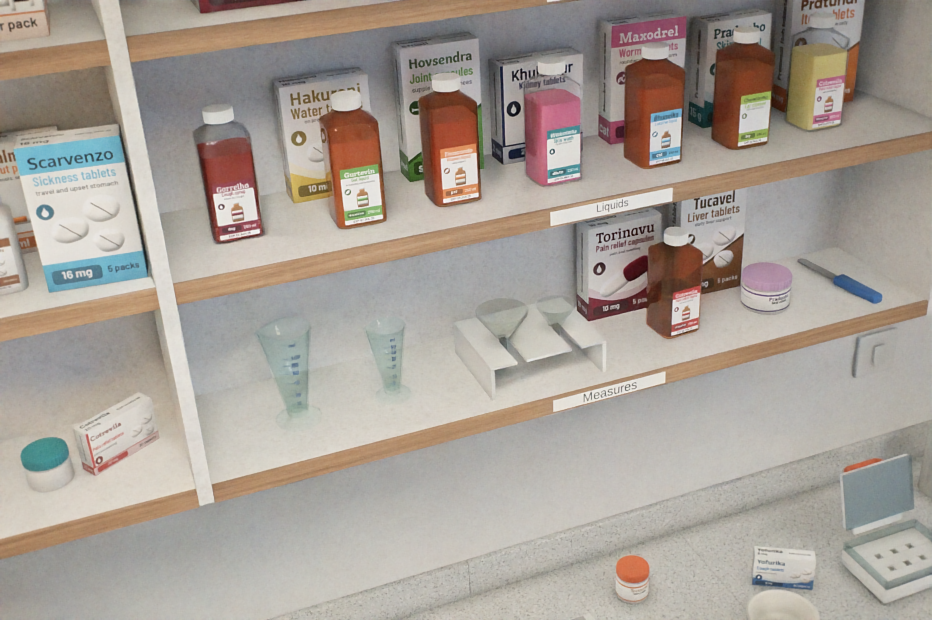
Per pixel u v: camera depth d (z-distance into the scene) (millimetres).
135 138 1121
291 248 1275
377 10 1159
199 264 1248
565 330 1526
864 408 2050
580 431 1814
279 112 1353
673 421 1883
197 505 1329
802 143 1506
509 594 1856
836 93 1528
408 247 1290
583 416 1803
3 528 1274
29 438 1437
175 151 1362
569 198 1371
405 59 1369
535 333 1521
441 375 1530
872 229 1744
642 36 1480
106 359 1442
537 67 1441
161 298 1202
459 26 1432
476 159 1349
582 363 1542
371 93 1425
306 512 1677
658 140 1430
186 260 1259
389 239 1286
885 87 1649
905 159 1641
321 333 1544
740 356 1560
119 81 1092
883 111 1608
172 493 1319
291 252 1266
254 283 1236
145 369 1468
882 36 1633
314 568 1728
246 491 1347
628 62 1489
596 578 1881
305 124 1356
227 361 1508
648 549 1940
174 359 1238
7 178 1252
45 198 1154
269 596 1718
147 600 1636
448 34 1416
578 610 1816
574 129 1384
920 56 1569
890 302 1658
